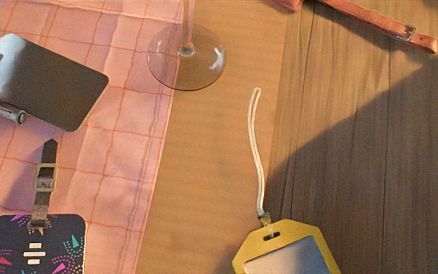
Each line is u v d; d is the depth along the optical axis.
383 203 0.362
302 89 0.398
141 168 0.367
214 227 0.352
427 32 0.423
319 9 0.430
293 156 0.375
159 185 0.363
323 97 0.396
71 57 0.403
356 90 0.399
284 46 0.414
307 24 0.423
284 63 0.408
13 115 0.373
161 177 0.365
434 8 0.433
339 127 0.386
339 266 0.344
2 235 0.340
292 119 0.388
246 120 0.385
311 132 0.384
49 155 0.365
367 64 0.409
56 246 0.338
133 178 0.364
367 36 0.420
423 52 0.415
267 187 0.365
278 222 0.348
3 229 0.342
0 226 0.342
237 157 0.373
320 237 0.345
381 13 0.429
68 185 0.360
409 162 0.375
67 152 0.371
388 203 0.362
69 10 0.421
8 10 0.420
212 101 0.391
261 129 0.382
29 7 0.422
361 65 0.408
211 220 0.353
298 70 0.405
